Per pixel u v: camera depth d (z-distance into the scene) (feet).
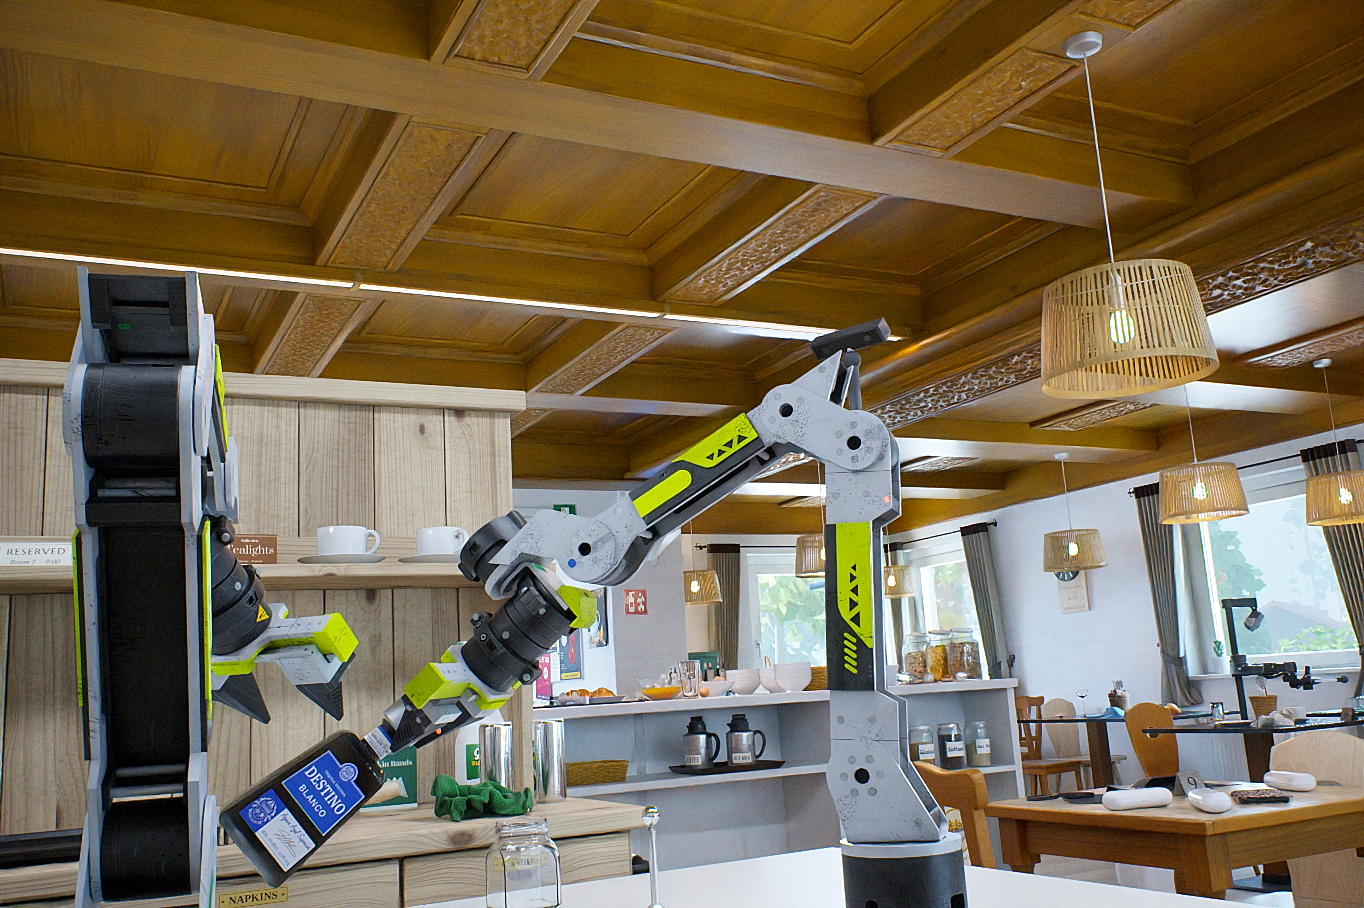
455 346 20.613
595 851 5.783
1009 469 32.220
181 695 2.373
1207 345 9.531
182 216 14.158
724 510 34.613
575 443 28.220
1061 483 30.764
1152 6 10.137
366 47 10.030
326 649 3.057
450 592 7.298
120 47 9.758
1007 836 9.641
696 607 33.690
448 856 5.464
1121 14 10.183
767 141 12.152
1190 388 21.895
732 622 33.704
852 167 12.889
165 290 2.216
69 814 6.162
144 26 9.487
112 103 11.917
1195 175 14.586
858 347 5.799
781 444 3.475
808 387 3.294
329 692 3.190
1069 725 28.779
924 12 11.197
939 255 17.652
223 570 3.015
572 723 15.918
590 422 26.875
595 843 5.791
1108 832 8.819
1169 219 14.908
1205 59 12.397
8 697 6.142
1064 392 10.588
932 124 11.977
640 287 16.827
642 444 28.205
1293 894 10.188
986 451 26.803
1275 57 12.446
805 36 11.414
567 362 19.673
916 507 35.932
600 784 14.772
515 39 9.978
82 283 2.142
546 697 32.766
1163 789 8.804
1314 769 10.261
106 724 2.313
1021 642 31.973
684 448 25.910
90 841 2.230
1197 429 27.136
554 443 27.975
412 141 11.717
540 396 21.684
